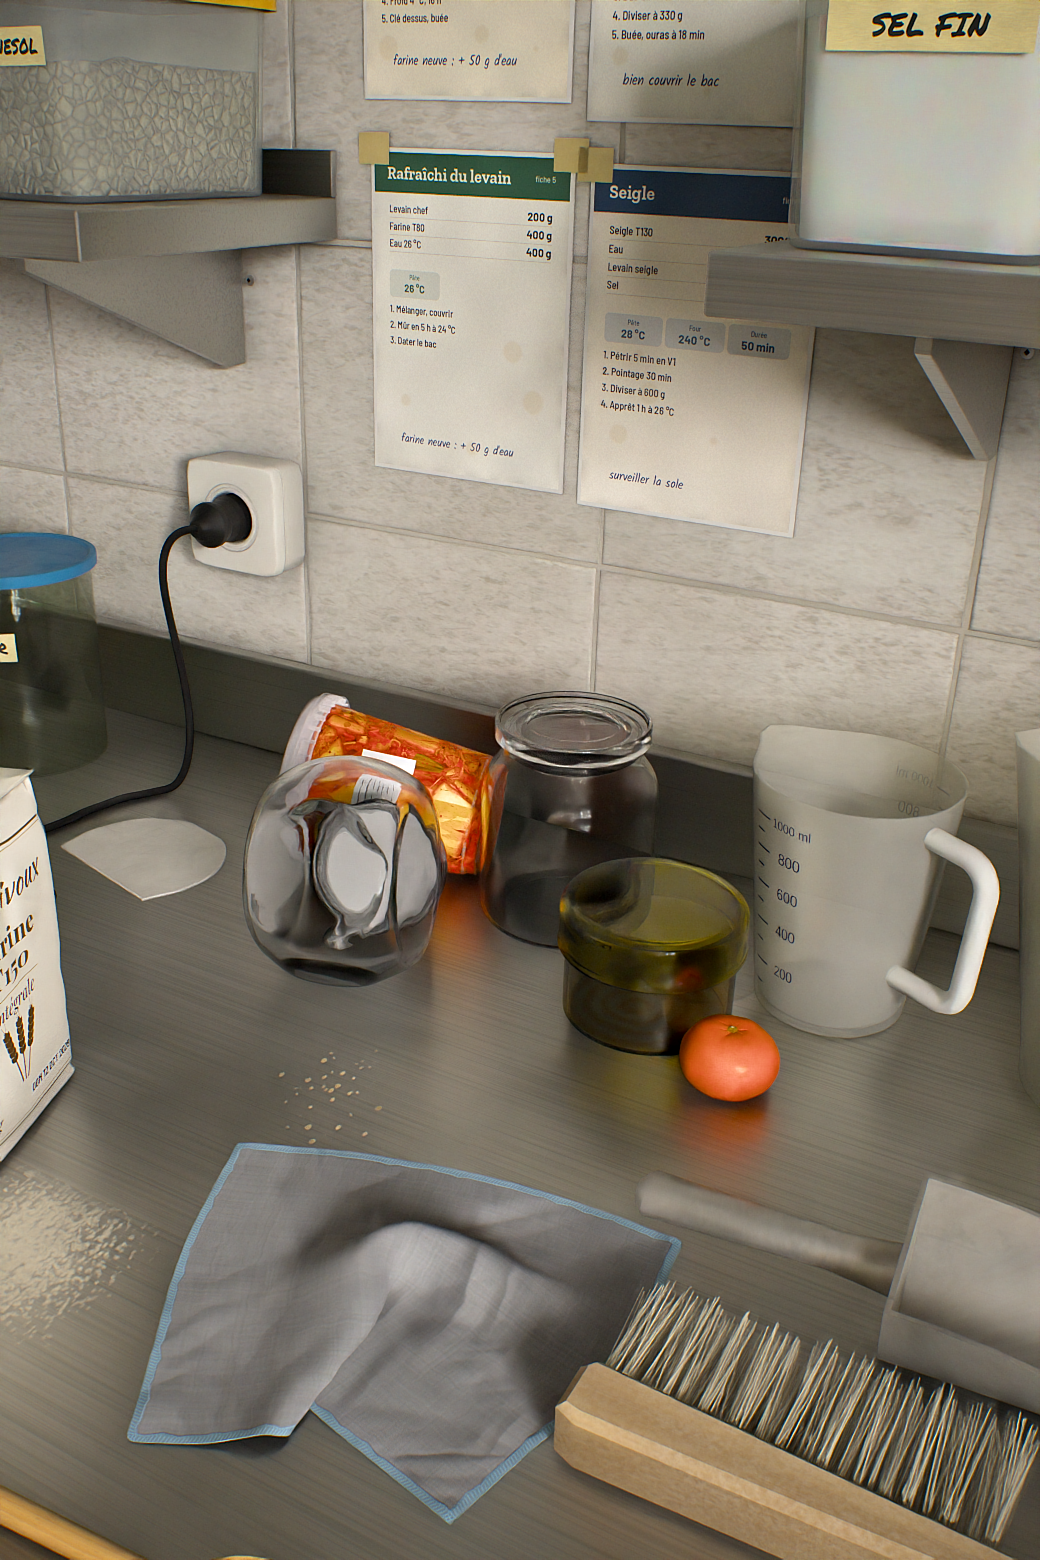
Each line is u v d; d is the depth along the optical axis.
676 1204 0.629
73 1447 0.551
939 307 0.574
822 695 0.930
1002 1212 0.619
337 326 1.007
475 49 0.882
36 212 0.782
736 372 0.877
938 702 0.893
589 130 0.868
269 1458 0.550
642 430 0.921
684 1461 0.518
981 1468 0.553
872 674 0.908
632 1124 0.743
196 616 1.174
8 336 1.163
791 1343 0.610
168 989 0.846
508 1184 0.697
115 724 1.211
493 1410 0.573
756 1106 0.760
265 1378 0.577
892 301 0.582
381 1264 0.624
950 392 0.675
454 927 0.921
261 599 1.133
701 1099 0.764
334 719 0.955
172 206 0.832
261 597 1.132
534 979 0.867
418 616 1.064
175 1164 0.705
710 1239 0.667
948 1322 0.618
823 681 0.926
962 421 0.725
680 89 0.831
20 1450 0.549
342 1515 0.528
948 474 0.839
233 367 1.064
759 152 0.825
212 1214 0.671
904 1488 0.509
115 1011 0.824
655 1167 0.713
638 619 0.975
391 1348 0.600
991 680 0.872
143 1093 0.755
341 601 1.094
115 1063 0.778
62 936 0.897
